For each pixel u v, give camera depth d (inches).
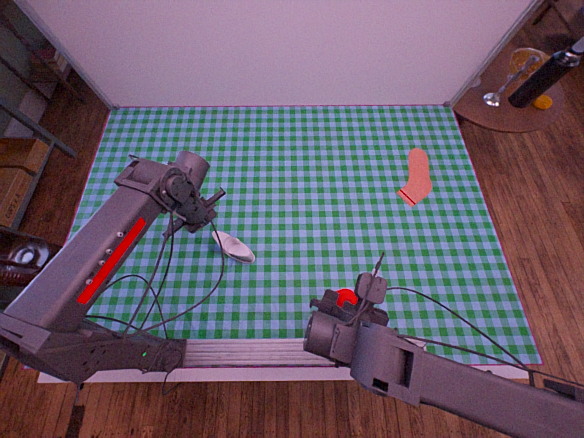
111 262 11.45
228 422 48.45
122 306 26.43
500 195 67.43
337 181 32.27
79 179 69.45
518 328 25.59
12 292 57.07
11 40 70.11
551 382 11.36
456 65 31.29
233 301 26.62
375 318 17.25
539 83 38.63
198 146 34.42
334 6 25.01
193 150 34.17
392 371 10.00
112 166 33.18
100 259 10.73
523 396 9.05
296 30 27.16
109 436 47.64
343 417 48.74
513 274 59.32
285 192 31.66
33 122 60.05
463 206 30.89
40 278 9.89
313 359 23.95
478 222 30.07
